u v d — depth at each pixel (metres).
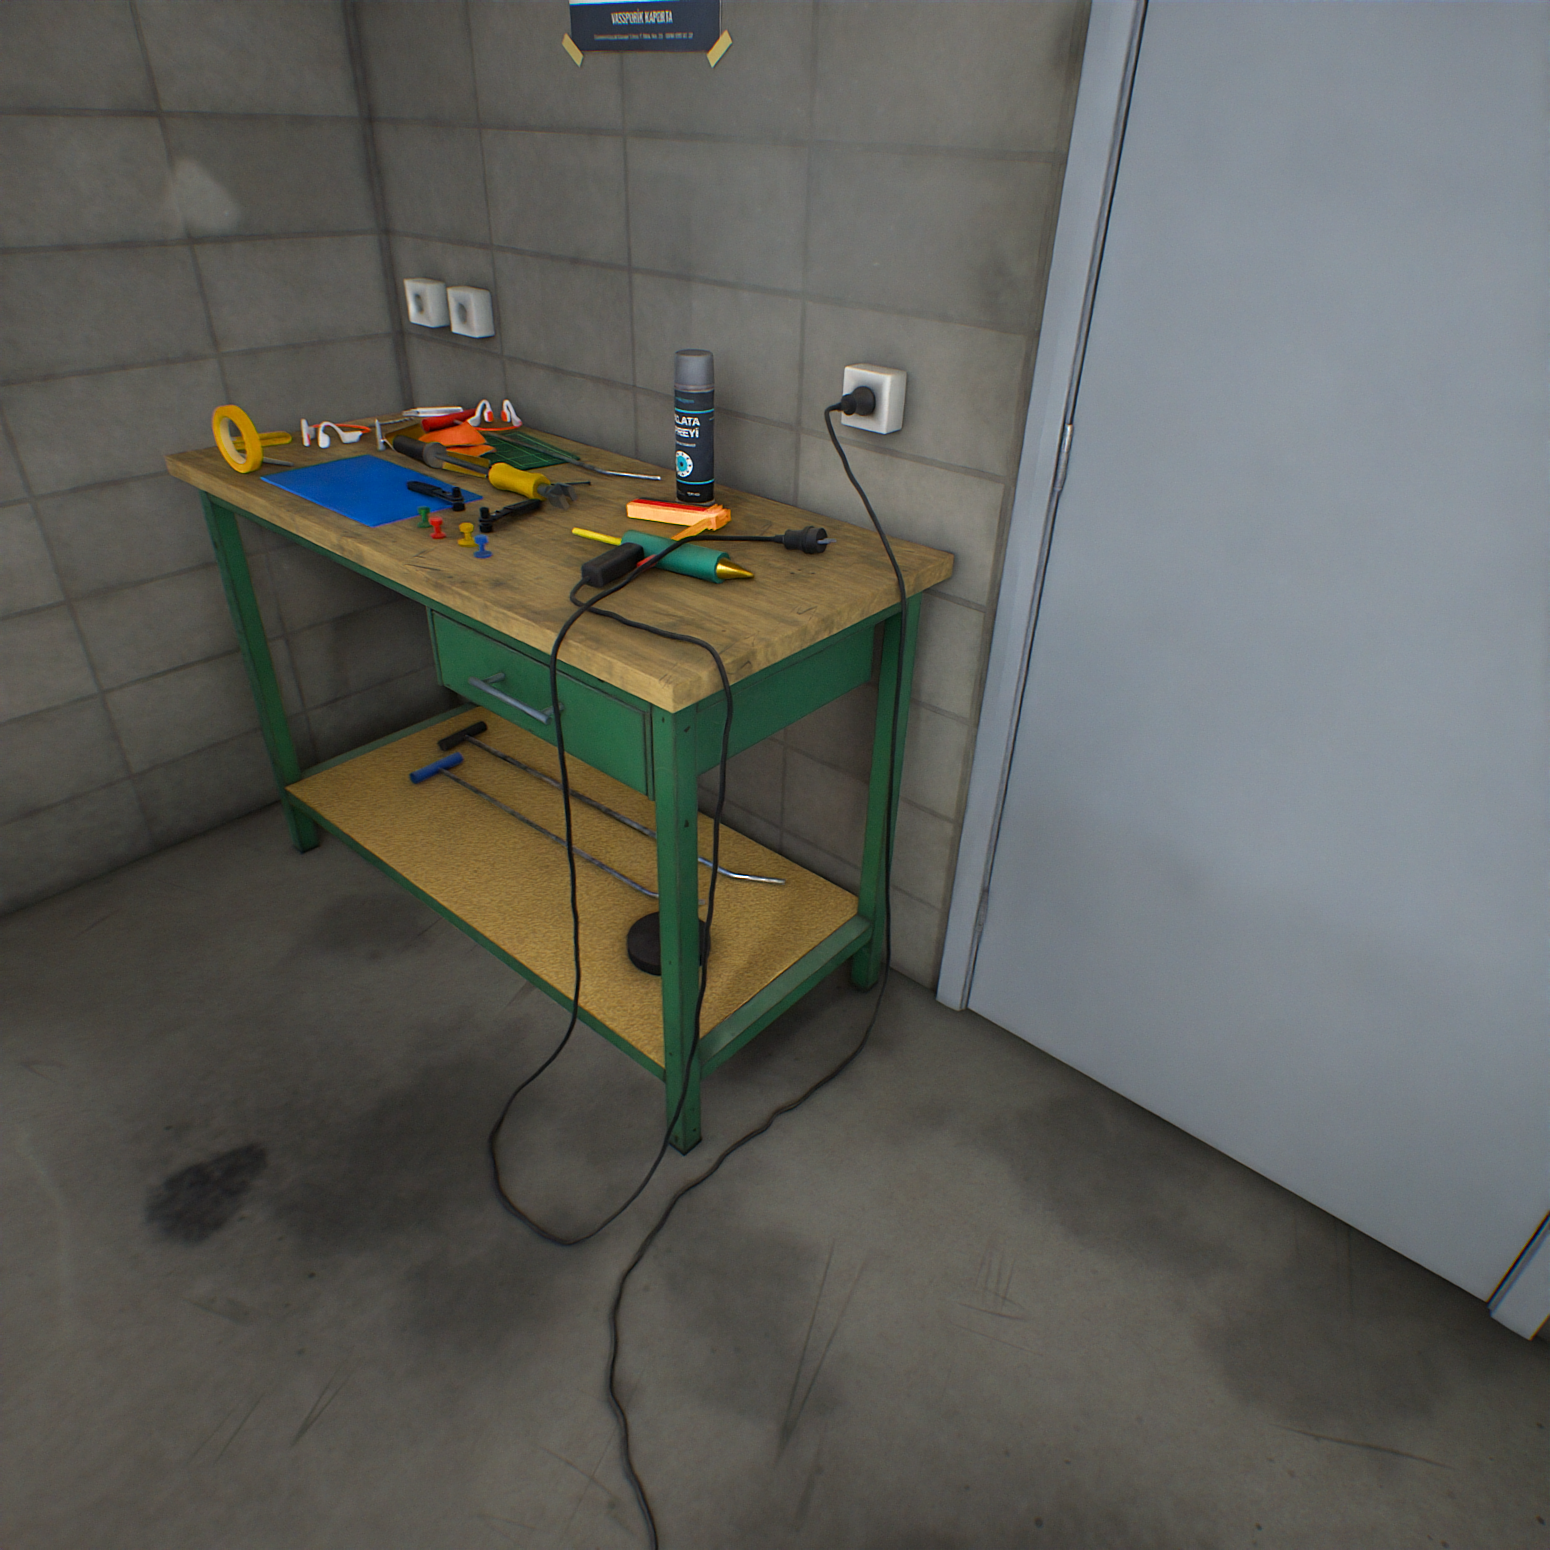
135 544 2.050
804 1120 1.753
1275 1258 1.565
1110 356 1.330
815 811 2.038
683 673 1.209
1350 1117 1.535
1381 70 1.046
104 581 2.032
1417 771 1.285
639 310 1.822
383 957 2.054
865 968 1.985
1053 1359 1.426
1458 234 1.057
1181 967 1.625
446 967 2.036
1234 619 1.358
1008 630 1.571
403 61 1.964
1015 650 1.579
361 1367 1.387
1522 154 1.002
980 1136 1.737
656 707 1.264
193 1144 1.674
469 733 2.410
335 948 2.071
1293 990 1.514
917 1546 1.234
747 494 1.788
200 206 1.922
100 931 2.091
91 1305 1.447
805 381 1.651
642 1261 1.528
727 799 2.205
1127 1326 1.469
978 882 1.816
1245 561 1.320
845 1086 1.817
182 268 1.937
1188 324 1.255
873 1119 1.759
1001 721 1.648
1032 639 1.573
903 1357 1.422
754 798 2.145
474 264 2.060
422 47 1.917
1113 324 1.312
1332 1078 1.529
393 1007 1.941
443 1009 1.941
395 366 2.323
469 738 2.393
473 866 2.019
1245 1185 1.672
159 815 2.289
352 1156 1.664
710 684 1.232
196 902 2.175
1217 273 1.213
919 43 1.330
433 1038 1.880
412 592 1.543
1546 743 1.183
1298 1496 1.292
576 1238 1.544
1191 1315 1.486
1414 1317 1.494
